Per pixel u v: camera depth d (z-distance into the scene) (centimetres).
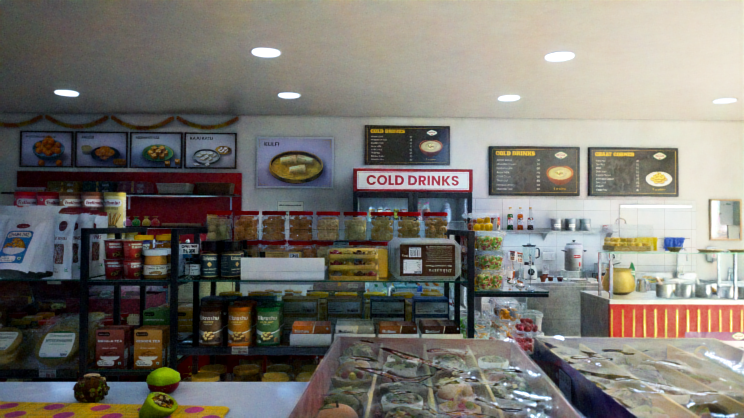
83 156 627.4
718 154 646.5
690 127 646.3
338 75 462.9
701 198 644.9
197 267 235.8
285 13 326.3
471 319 230.7
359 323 238.2
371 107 590.4
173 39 374.2
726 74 451.9
